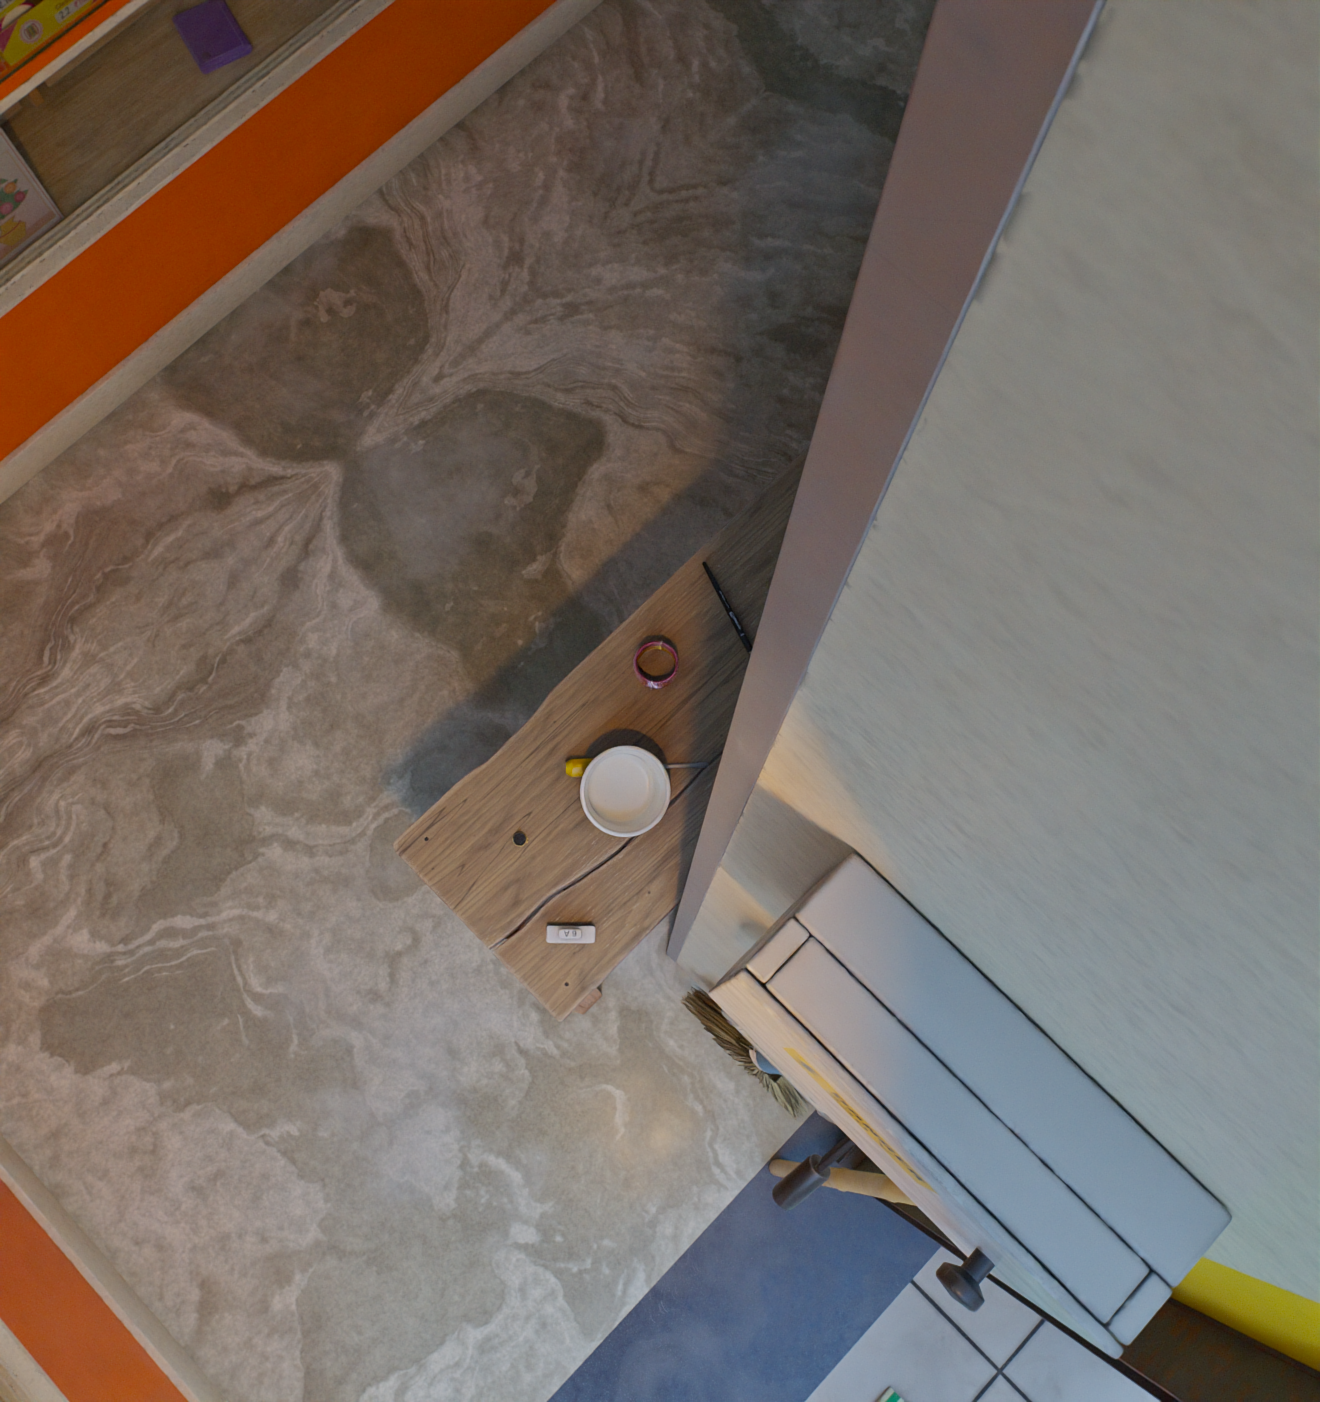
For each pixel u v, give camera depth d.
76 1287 1.972
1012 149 0.182
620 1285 2.094
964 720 0.361
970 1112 0.548
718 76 2.629
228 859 2.250
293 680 2.326
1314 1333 0.642
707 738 1.795
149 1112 2.150
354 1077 2.166
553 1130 2.149
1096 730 0.302
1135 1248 0.536
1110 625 0.261
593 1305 2.087
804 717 0.482
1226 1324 0.812
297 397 2.455
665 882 1.748
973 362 0.230
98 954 2.210
